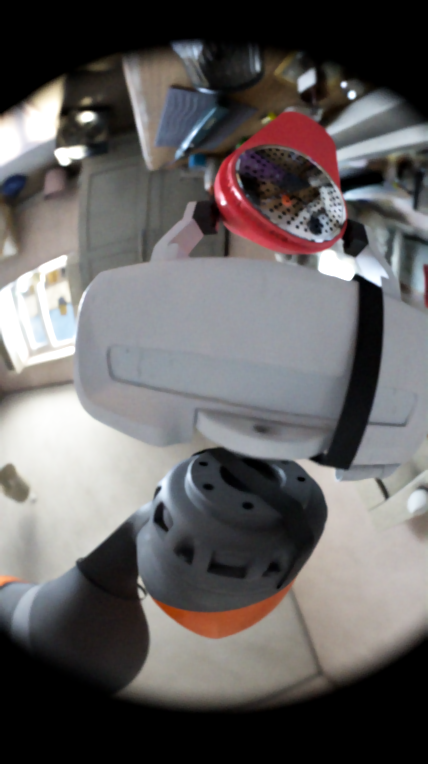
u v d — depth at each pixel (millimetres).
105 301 77
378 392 57
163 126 117
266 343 64
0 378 1544
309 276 57
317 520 59
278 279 60
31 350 1750
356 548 266
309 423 62
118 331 77
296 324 60
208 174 336
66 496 945
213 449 108
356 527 302
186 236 81
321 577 354
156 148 206
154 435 65
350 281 54
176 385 75
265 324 63
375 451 56
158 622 333
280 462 99
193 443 1516
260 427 64
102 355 80
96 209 690
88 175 475
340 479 72
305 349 61
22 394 1757
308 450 53
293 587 518
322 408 63
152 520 72
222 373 71
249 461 103
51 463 1134
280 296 61
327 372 60
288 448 52
